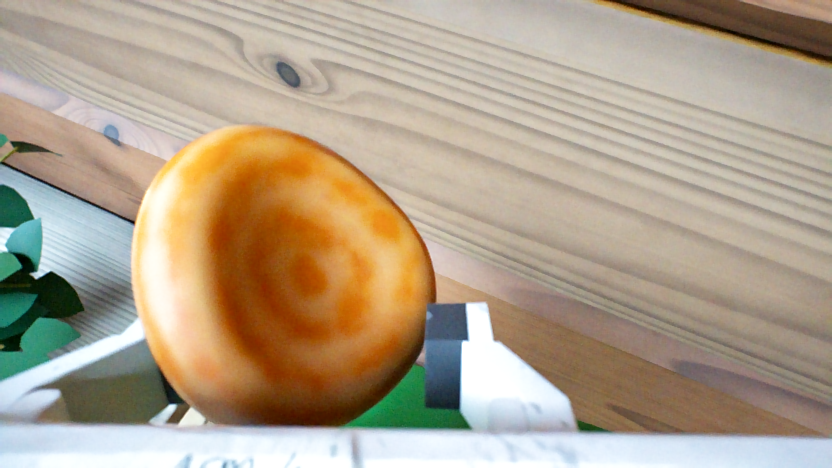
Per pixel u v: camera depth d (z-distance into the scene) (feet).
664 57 0.502
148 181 1.253
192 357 0.256
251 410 0.269
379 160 0.792
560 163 0.638
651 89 0.512
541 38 0.530
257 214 0.305
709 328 0.756
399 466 0.176
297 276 0.331
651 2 0.482
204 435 0.189
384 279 0.362
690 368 0.879
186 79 0.850
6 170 1.640
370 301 0.354
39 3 0.867
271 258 0.315
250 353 0.271
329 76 0.698
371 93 0.688
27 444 0.183
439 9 0.555
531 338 1.018
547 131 0.609
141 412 0.305
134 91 0.953
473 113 0.637
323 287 0.343
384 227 0.363
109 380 0.282
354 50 0.643
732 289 0.675
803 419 0.841
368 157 0.798
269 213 0.313
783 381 0.776
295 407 0.280
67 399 0.264
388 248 0.365
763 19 0.437
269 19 0.665
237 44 0.729
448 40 0.571
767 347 0.733
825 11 0.401
